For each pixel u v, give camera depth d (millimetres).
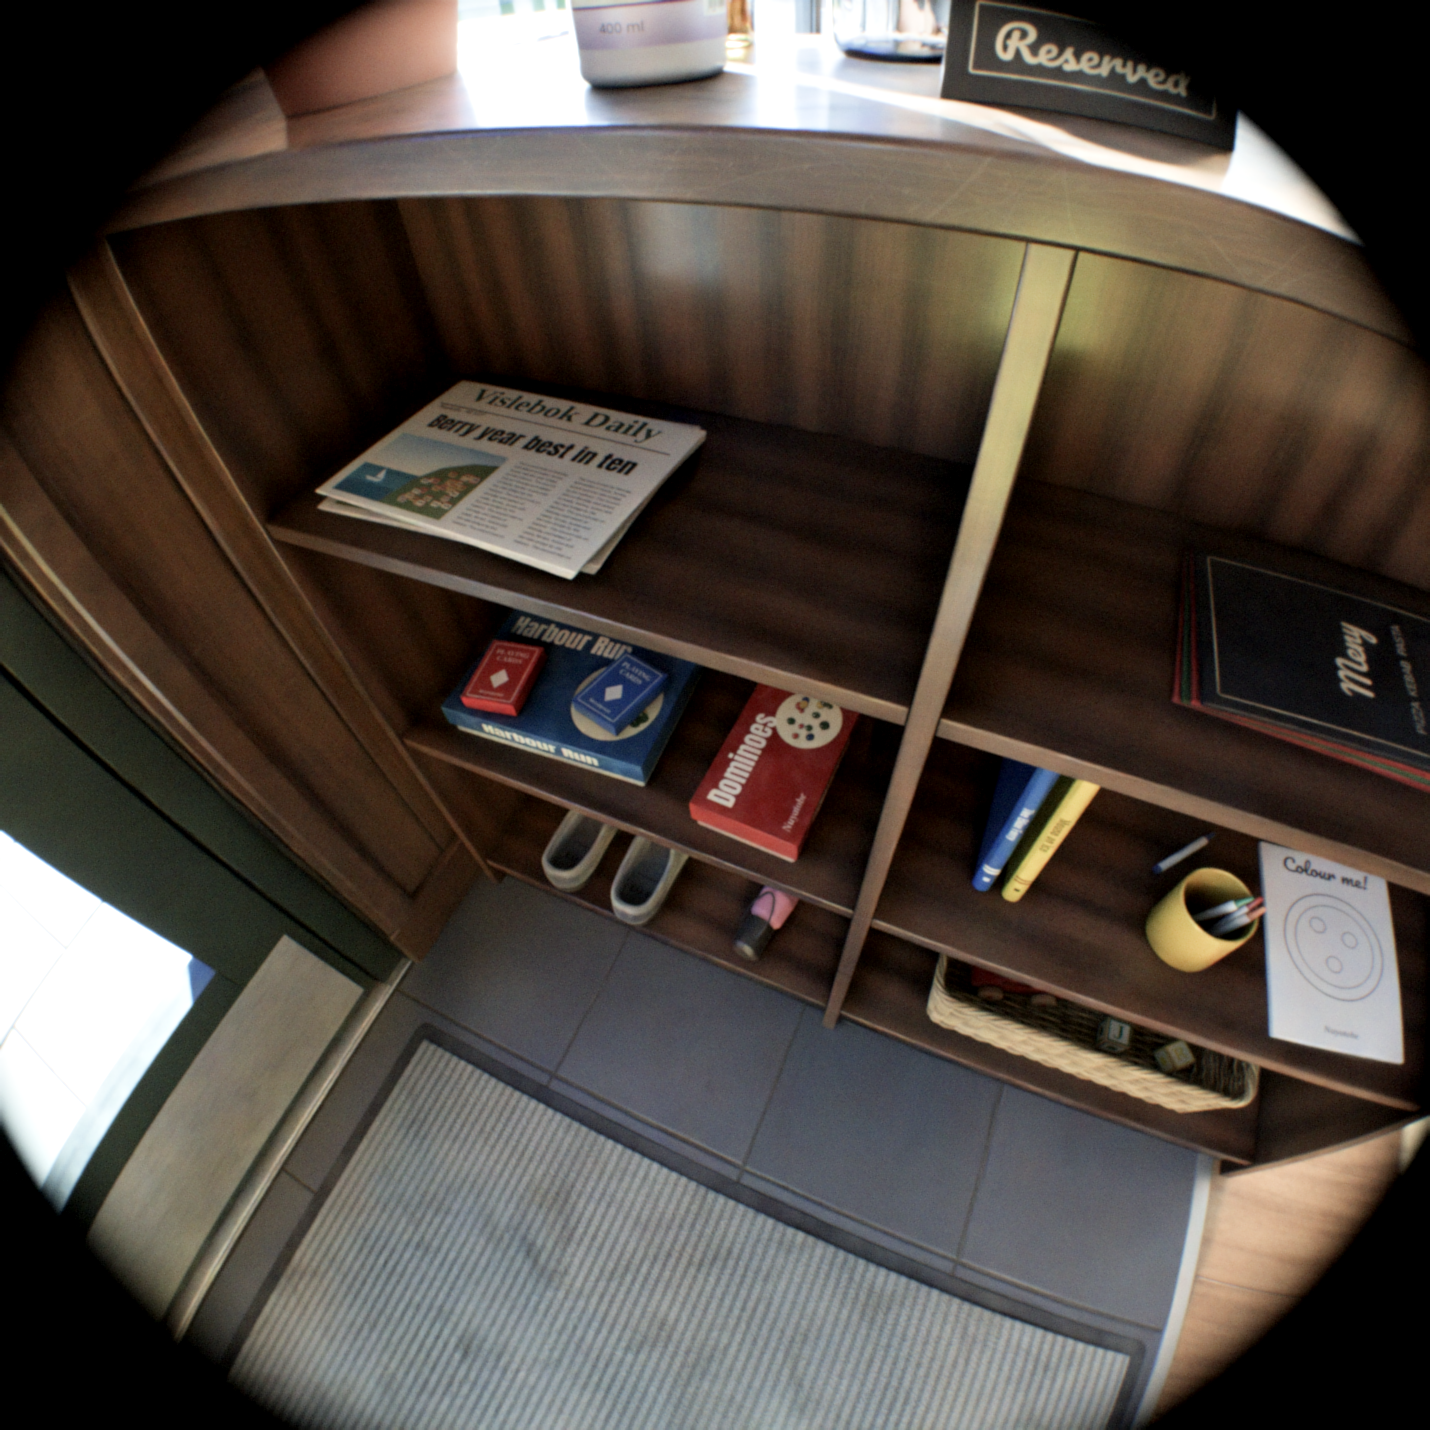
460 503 554
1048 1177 882
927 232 459
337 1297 822
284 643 717
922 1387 746
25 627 486
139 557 546
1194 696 408
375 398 657
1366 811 370
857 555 518
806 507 556
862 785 774
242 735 684
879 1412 733
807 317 543
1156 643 454
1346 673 406
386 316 634
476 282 635
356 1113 972
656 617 490
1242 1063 766
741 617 486
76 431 463
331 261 559
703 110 239
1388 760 371
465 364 720
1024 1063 893
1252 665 413
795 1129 942
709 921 1035
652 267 560
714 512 558
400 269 628
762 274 530
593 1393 759
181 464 554
